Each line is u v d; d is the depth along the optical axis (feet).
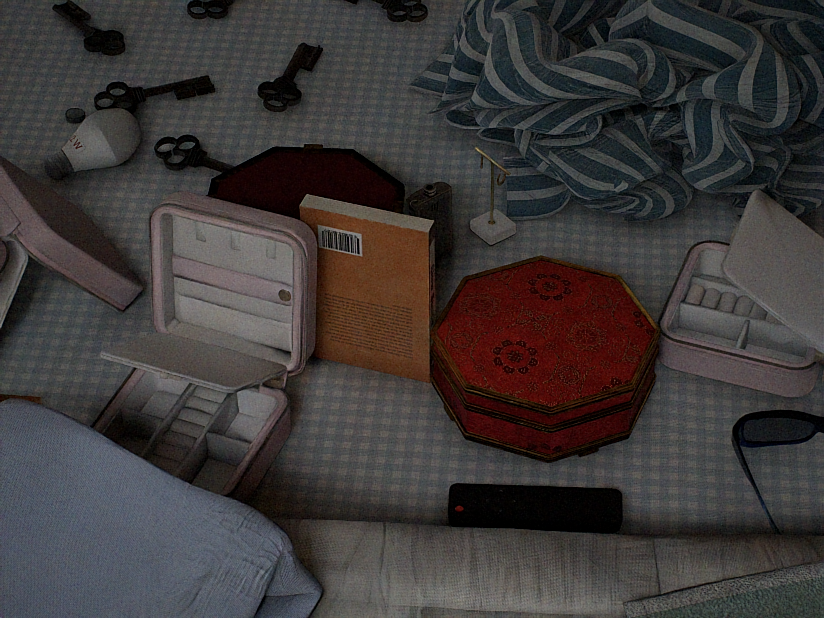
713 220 6.703
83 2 7.727
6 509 5.009
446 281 6.490
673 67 6.663
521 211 6.718
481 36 6.862
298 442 5.966
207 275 5.965
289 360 5.965
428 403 6.075
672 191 6.714
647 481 5.831
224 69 7.377
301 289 5.792
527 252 6.599
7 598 4.880
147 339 5.924
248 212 5.801
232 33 7.562
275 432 5.853
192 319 6.070
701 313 6.216
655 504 5.764
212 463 5.879
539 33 6.727
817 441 5.941
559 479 5.833
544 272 6.142
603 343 5.893
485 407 5.816
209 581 4.721
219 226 5.792
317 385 6.143
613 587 4.961
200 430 5.858
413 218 5.794
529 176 6.826
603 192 6.562
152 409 6.050
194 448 5.788
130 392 5.959
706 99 6.694
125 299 6.310
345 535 5.087
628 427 5.915
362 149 7.023
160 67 7.401
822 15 7.481
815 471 5.852
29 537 4.990
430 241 5.787
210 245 5.922
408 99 7.230
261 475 5.827
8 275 6.111
